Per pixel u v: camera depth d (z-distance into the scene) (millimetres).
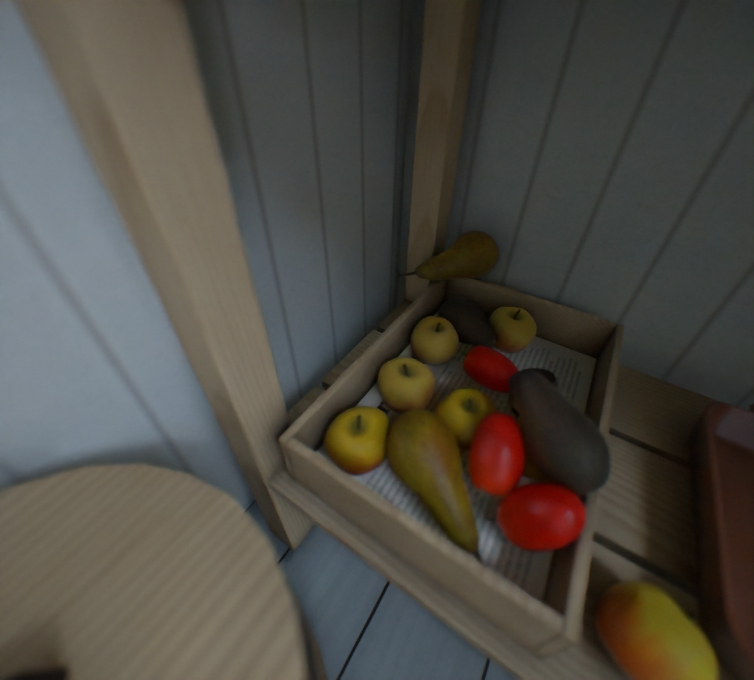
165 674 173
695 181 413
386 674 427
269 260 416
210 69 286
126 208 203
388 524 303
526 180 511
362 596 485
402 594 488
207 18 271
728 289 451
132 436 346
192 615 191
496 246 547
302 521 508
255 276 407
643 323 530
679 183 422
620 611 262
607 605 272
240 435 334
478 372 460
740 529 353
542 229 536
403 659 438
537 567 320
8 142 207
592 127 438
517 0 413
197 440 422
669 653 236
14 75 199
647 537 352
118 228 271
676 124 396
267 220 392
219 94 299
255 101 329
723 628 265
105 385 306
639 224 466
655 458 419
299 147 393
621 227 479
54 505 232
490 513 355
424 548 288
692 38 357
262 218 385
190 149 191
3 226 217
